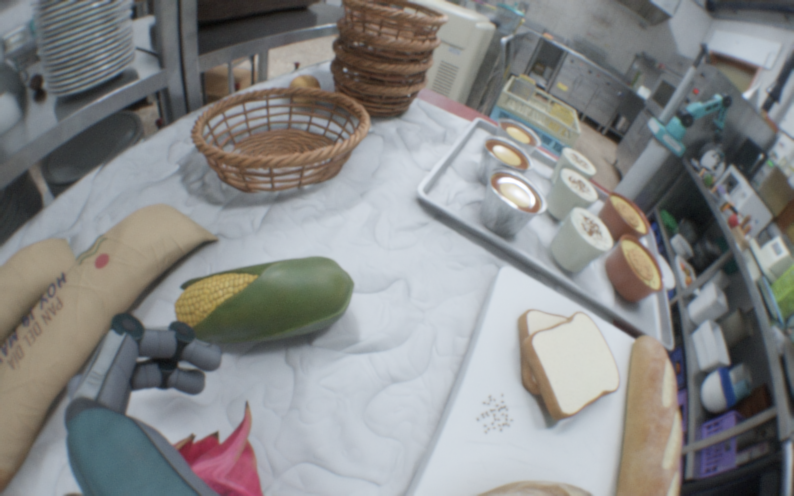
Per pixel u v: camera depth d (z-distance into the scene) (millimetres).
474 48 1530
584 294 325
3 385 89
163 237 219
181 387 120
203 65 401
